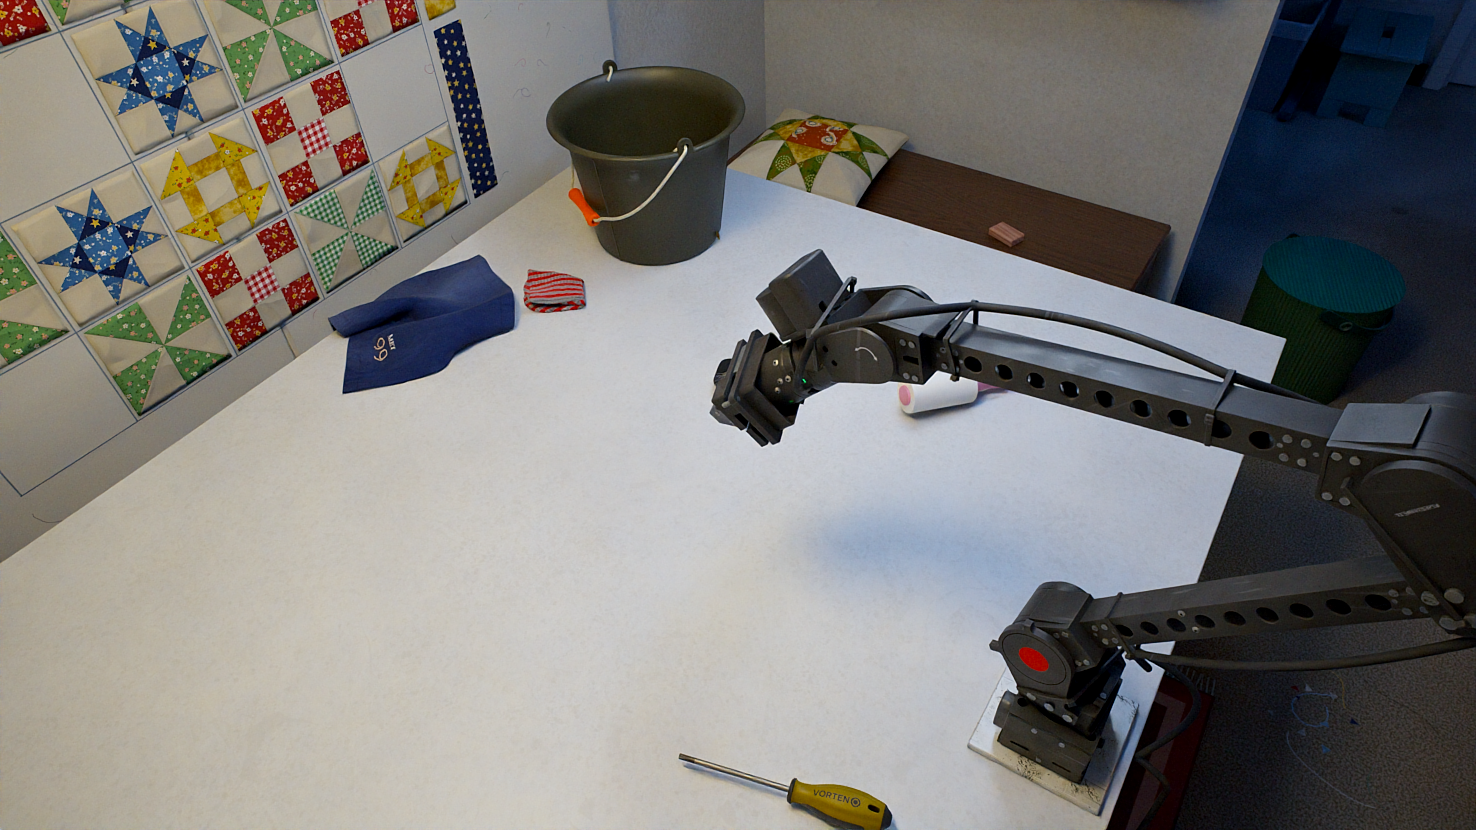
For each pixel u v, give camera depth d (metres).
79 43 1.201
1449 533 0.563
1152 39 2.029
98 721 1.061
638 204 1.527
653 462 1.312
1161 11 1.985
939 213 2.284
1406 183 3.213
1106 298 1.533
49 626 1.153
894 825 0.950
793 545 1.202
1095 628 0.853
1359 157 3.341
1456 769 1.794
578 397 1.409
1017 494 1.249
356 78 1.548
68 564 1.219
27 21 1.149
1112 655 0.940
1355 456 0.583
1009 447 1.309
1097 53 2.110
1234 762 1.815
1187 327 1.476
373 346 1.495
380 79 1.587
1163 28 2.003
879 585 1.155
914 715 1.033
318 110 1.510
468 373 1.456
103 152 1.272
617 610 1.142
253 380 1.600
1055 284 1.564
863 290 0.860
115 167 1.292
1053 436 1.321
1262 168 3.313
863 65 2.460
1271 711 1.885
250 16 1.365
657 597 1.154
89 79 1.227
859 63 2.463
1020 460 1.291
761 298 0.870
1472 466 0.548
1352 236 3.010
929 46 2.325
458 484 1.295
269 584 1.186
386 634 1.128
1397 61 3.300
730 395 0.900
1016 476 1.271
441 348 1.453
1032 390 0.741
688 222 1.580
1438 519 0.562
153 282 1.392
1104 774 0.969
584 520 1.243
